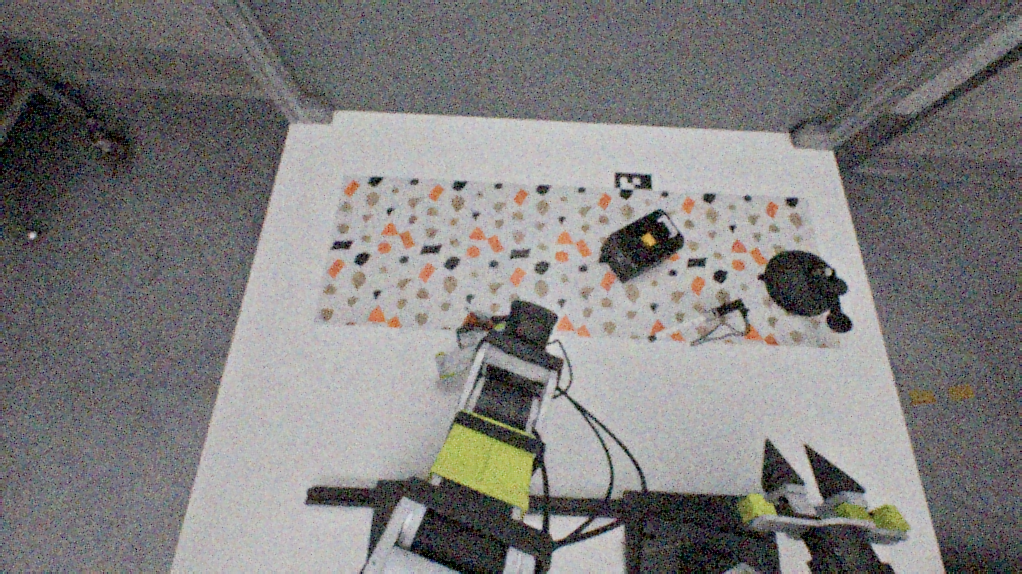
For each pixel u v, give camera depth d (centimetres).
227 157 162.2
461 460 24.5
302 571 48.7
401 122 70.7
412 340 58.2
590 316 59.8
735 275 62.5
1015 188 166.1
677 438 54.6
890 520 37.9
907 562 50.5
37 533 118.6
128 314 140.5
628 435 54.6
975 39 48.7
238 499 51.1
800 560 50.3
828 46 54.6
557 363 36.2
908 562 50.5
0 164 158.8
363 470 52.5
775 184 68.3
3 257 146.3
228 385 55.6
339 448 53.3
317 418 54.4
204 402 131.6
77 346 136.5
